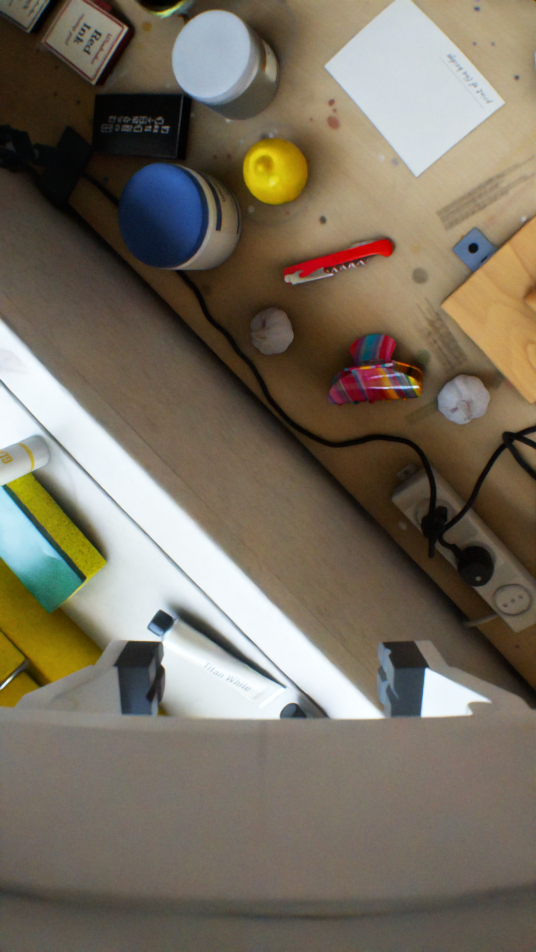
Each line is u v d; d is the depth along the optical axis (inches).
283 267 20.55
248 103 17.18
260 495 19.37
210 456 18.75
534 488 20.18
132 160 21.02
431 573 23.56
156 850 2.26
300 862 2.20
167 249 18.30
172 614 14.92
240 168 19.54
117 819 2.45
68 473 14.23
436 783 2.69
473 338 18.26
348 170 18.12
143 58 18.97
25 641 15.55
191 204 17.27
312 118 17.79
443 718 3.34
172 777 2.78
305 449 24.79
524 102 15.00
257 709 15.21
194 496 13.80
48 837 2.29
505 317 17.54
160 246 18.36
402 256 18.68
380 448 22.08
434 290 18.73
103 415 13.37
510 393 19.13
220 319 22.53
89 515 14.59
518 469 20.15
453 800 2.55
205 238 18.22
